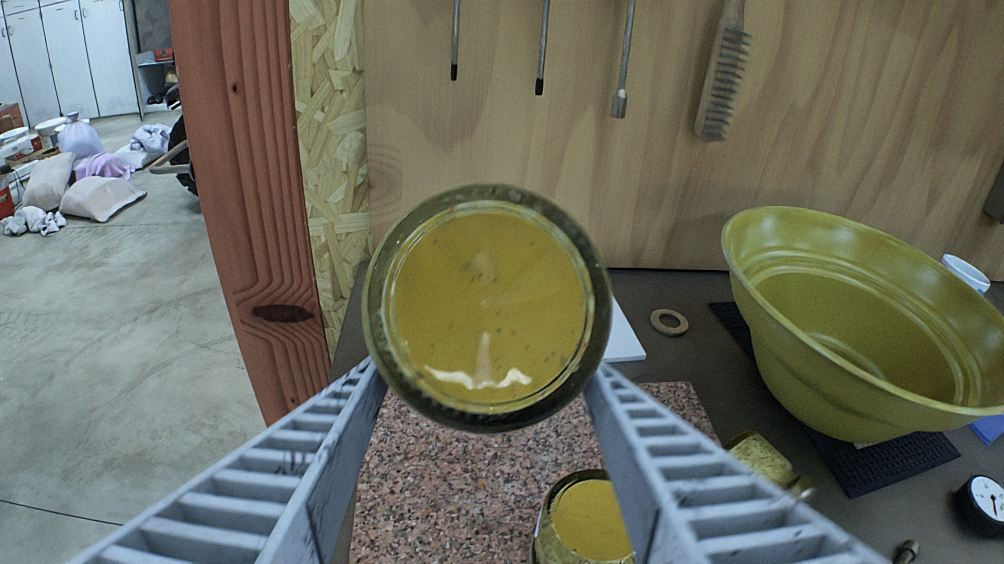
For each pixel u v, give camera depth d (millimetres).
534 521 327
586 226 578
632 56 467
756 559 70
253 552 66
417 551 301
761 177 557
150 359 1621
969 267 543
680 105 500
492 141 510
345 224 571
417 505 330
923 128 525
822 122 518
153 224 2503
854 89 493
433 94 475
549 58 464
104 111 4629
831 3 434
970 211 610
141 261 2169
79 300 1861
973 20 434
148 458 1271
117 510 1105
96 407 1391
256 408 1503
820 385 317
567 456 376
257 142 502
